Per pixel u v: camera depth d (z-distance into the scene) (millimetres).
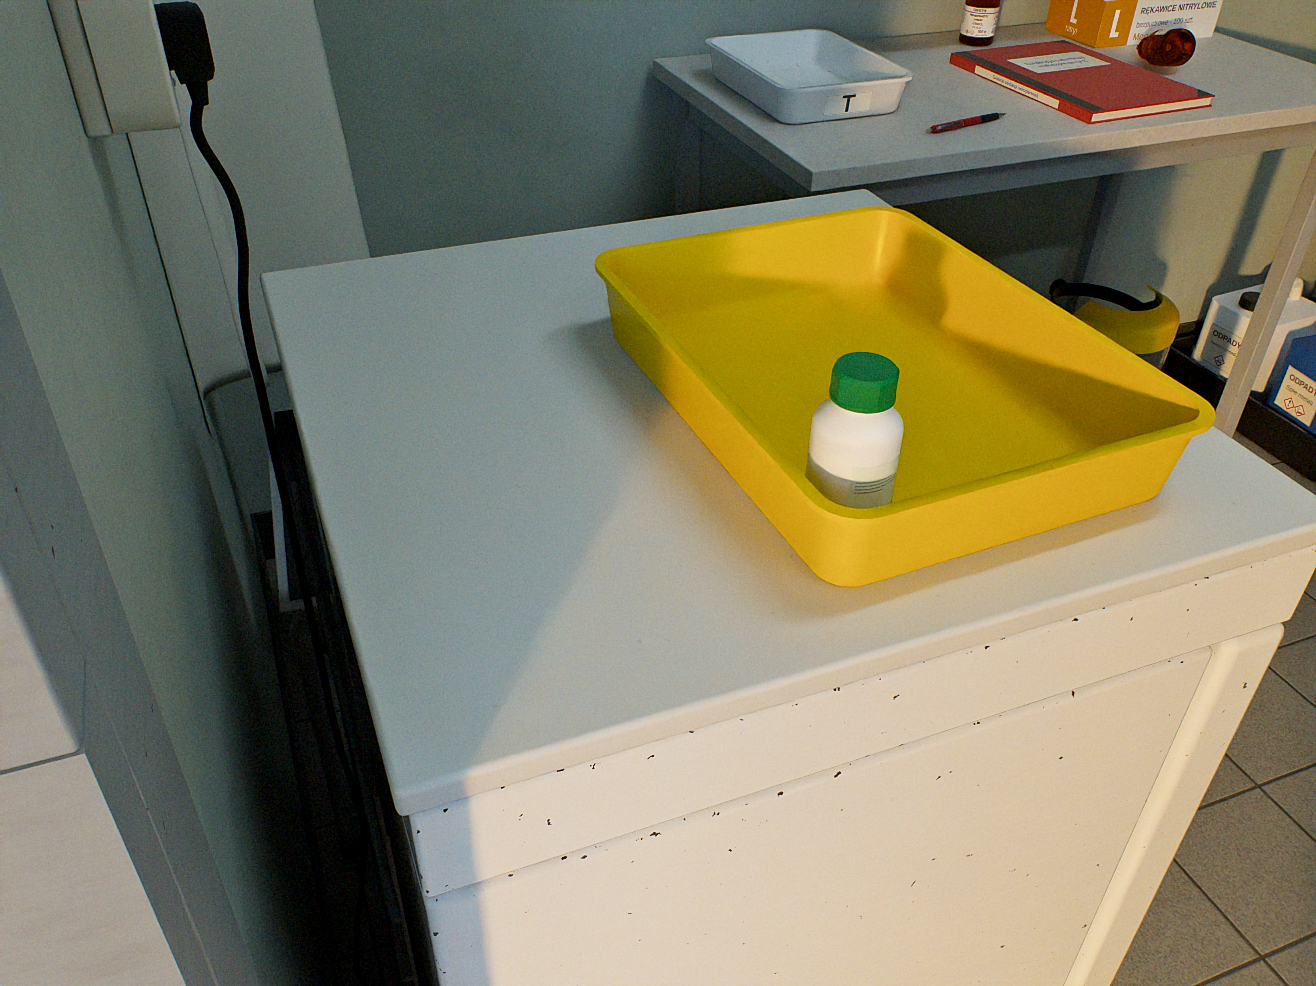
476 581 583
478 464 670
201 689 592
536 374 758
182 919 311
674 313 818
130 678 314
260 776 853
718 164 1807
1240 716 739
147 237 933
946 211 2038
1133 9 1727
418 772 481
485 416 713
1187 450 696
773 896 641
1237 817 1505
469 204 1686
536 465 670
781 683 530
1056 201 2125
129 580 432
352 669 1008
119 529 436
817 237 839
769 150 1366
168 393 797
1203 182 2244
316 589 826
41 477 257
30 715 228
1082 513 624
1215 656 695
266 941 634
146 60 618
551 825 524
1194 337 2434
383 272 883
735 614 566
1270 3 2048
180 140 1091
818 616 566
